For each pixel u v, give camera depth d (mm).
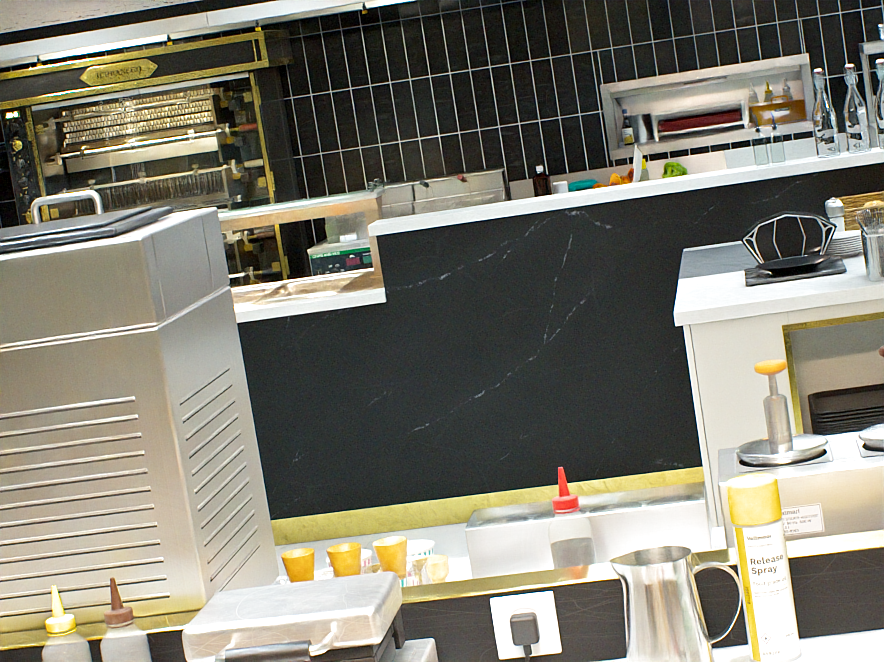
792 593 2657
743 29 10374
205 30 10519
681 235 7530
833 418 5988
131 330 2876
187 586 2918
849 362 6310
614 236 7562
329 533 7870
